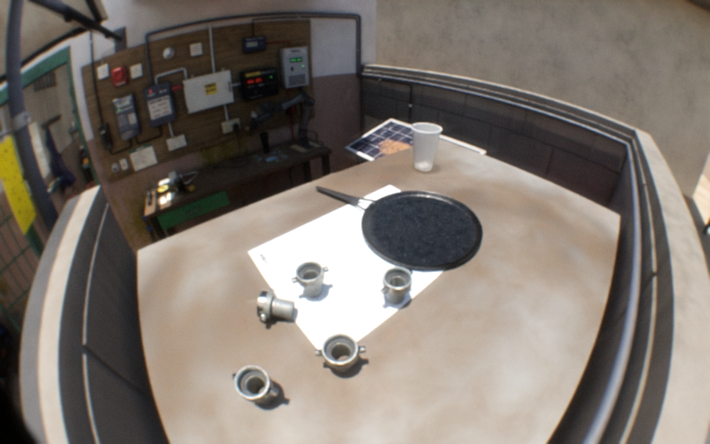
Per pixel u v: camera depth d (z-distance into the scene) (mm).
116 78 1045
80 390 80
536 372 281
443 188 746
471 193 724
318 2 1893
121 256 389
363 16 2238
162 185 1515
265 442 201
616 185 1122
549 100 1312
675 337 117
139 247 1592
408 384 292
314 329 366
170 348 286
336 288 440
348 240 552
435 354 331
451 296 425
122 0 855
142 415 161
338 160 2775
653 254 285
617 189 1031
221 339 326
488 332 357
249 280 441
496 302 407
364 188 740
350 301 417
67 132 1745
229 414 224
